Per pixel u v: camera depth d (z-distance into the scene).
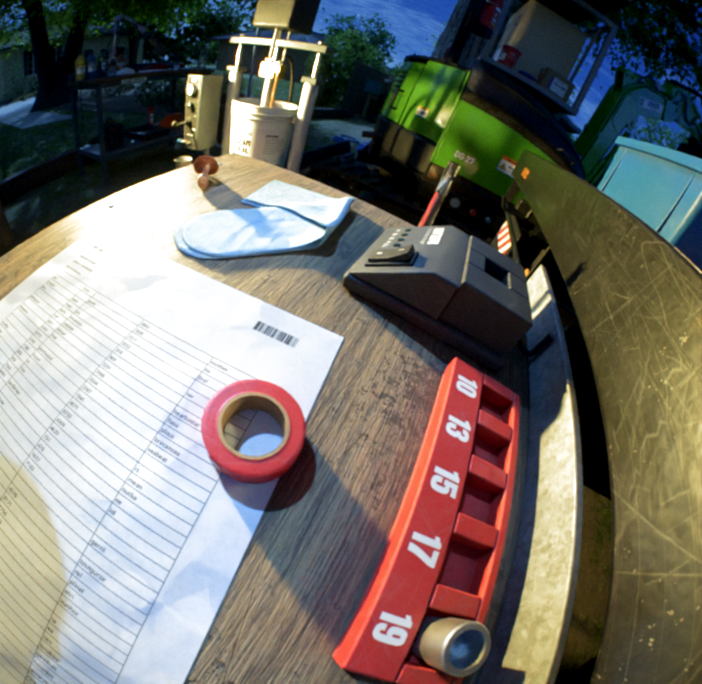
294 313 0.238
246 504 0.140
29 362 0.140
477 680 0.089
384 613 0.103
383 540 0.145
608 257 0.215
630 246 0.182
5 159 1.709
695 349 0.091
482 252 0.280
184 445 0.150
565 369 0.212
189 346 0.191
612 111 1.210
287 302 0.244
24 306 0.162
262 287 0.248
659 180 0.255
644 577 0.061
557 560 0.113
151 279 0.219
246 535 0.129
